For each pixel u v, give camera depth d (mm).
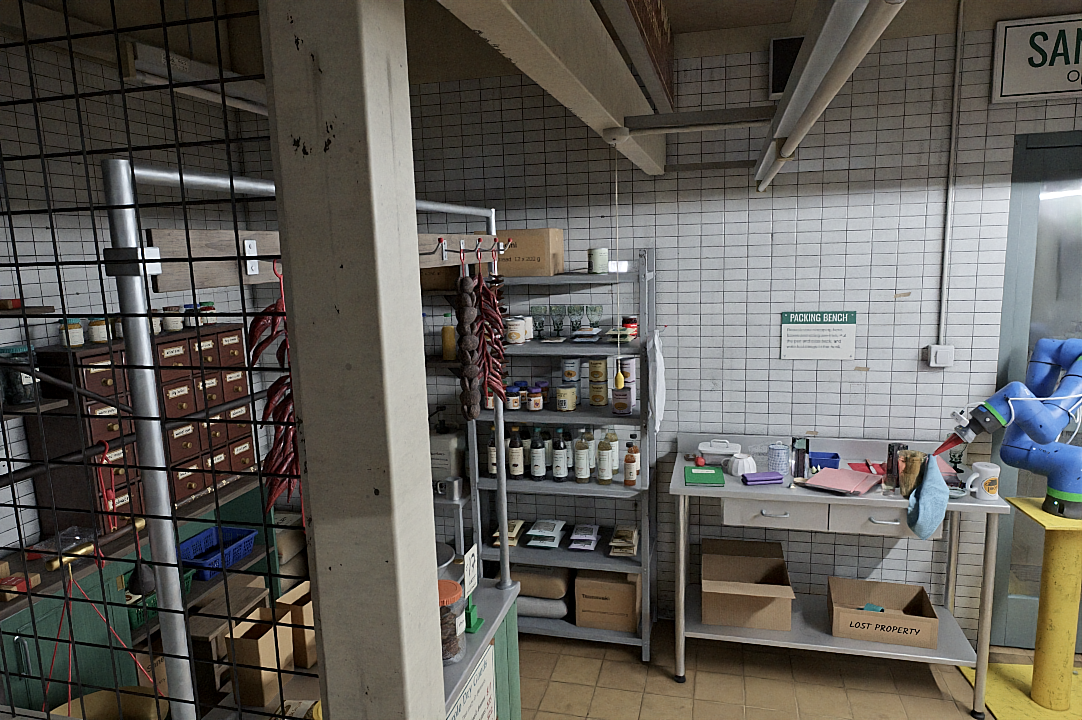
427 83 3327
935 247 2904
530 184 3282
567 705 2841
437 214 3421
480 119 3291
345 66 529
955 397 2977
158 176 785
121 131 2927
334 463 588
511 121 3257
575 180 3227
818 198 2984
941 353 2915
